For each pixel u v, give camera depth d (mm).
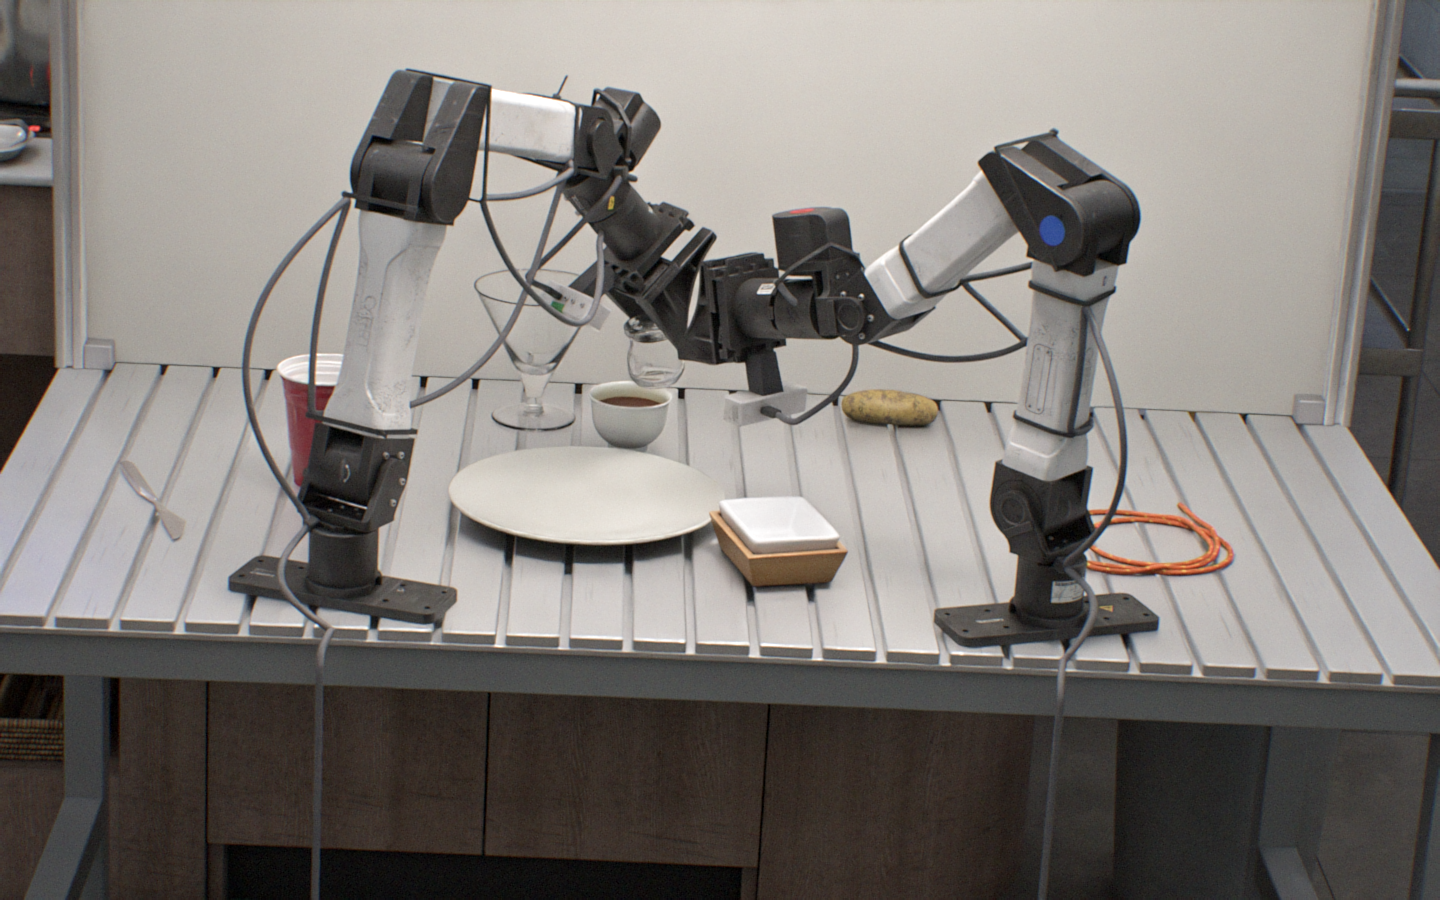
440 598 2872
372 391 2836
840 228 2980
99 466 3179
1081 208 2750
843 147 3430
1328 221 3468
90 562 2938
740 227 3456
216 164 3422
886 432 3410
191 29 3375
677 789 3757
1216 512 3230
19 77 3771
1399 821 4253
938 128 3425
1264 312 3500
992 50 3399
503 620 2890
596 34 3385
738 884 3864
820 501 3196
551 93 3404
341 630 2827
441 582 2969
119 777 3749
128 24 3372
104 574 2912
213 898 3821
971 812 3865
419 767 3746
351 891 3864
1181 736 3765
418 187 2807
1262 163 3445
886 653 2846
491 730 3731
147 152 3417
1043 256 2777
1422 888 2944
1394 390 6038
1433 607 3016
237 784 3751
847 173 3439
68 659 2842
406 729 3730
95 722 3572
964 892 3899
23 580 2889
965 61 3402
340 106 3404
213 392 3414
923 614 2927
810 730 3734
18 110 3765
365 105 3405
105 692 3576
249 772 3746
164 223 3442
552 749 3739
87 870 3509
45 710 3902
